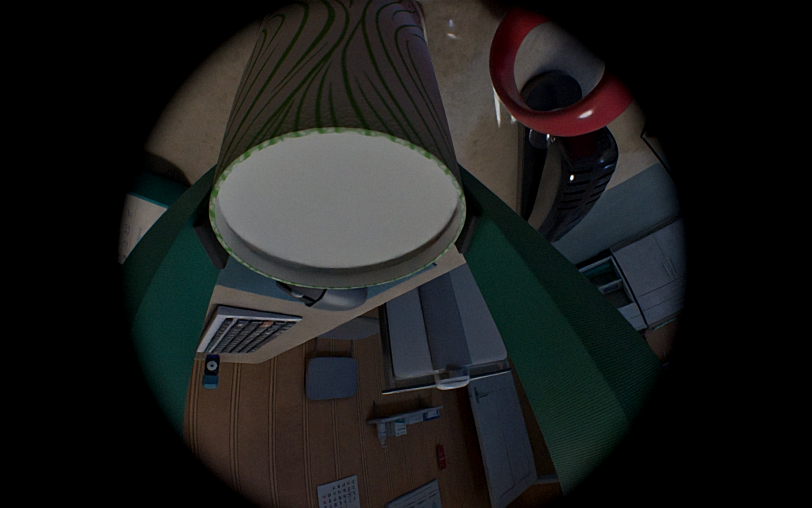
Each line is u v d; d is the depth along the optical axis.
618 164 0.195
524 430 2.554
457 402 2.624
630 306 1.911
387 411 1.941
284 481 1.212
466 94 0.133
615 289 2.293
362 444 1.662
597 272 2.389
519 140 0.161
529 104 0.133
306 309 0.387
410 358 0.712
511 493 1.995
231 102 0.116
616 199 1.517
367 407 1.830
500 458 2.143
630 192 1.463
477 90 0.132
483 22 0.101
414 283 0.358
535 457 3.400
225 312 0.329
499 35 0.093
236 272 0.257
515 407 2.646
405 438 1.941
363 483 1.523
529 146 0.158
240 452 1.136
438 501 1.849
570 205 0.142
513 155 0.177
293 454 1.323
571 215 0.154
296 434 1.392
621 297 2.269
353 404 1.760
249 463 1.138
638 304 1.894
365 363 1.999
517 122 0.153
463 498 2.054
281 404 1.414
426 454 2.012
